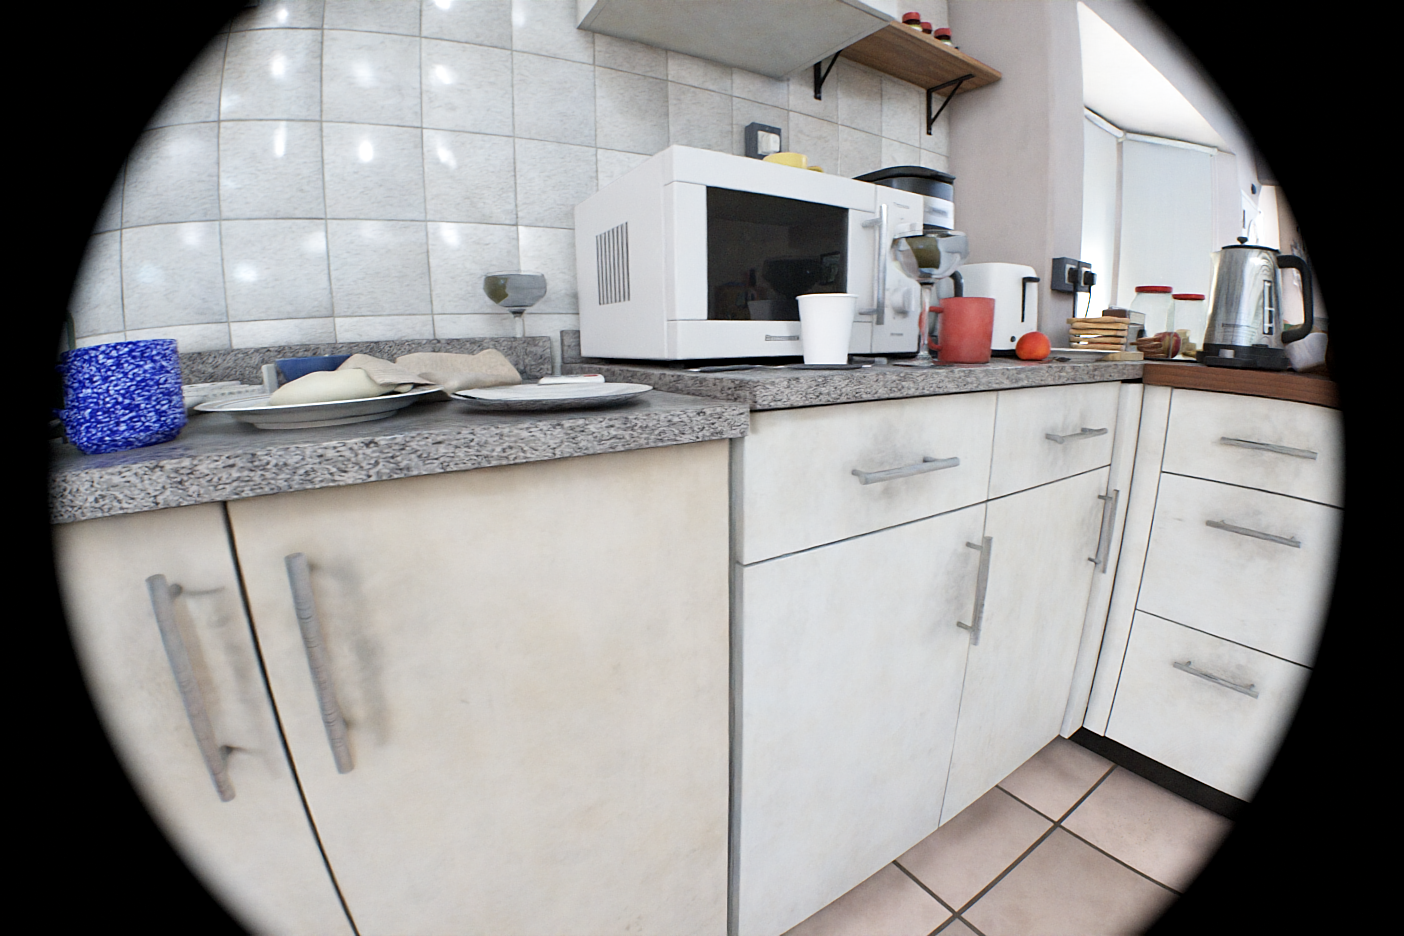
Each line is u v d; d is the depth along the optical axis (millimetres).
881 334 872
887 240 843
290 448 328
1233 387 858
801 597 637
